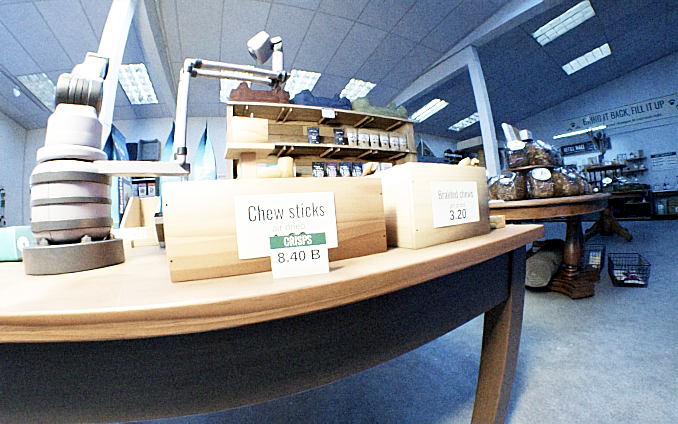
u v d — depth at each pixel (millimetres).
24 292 154
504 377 462
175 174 457
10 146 2535
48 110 2811
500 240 375
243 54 3330
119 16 1321
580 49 3196
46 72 2104
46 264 239
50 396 133
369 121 3229
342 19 2951
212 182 269
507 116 6521
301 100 2725
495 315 496
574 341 878
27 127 2905
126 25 1420
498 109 6053
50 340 121
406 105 5693
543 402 604
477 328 1292
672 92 2707
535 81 4542
